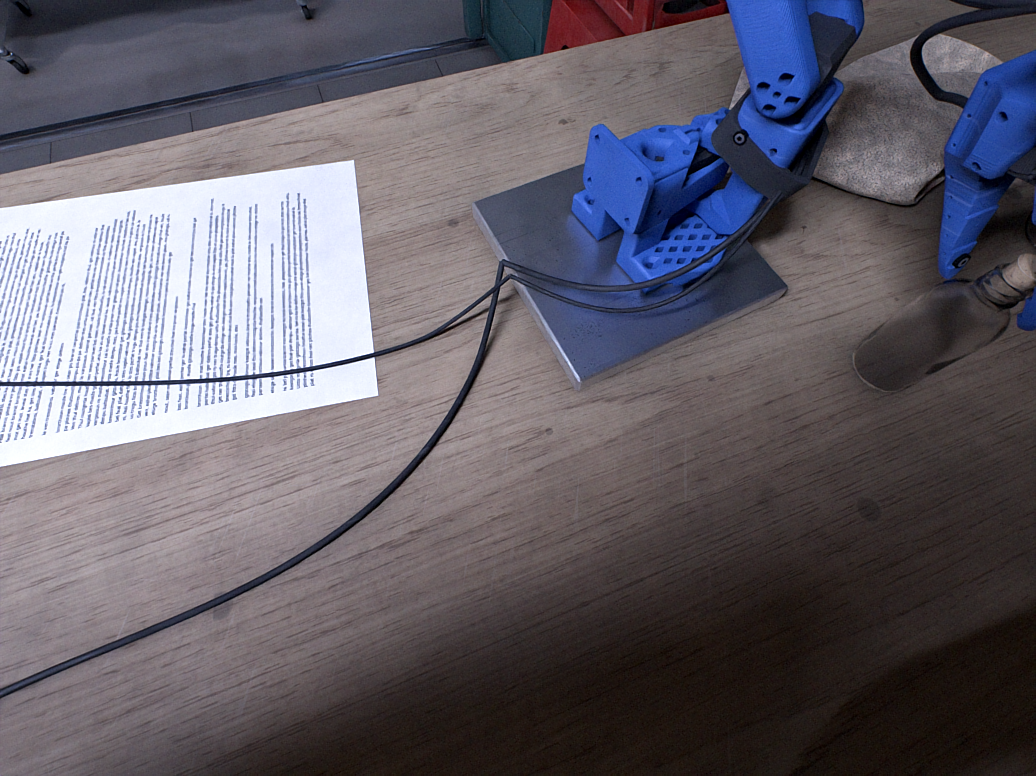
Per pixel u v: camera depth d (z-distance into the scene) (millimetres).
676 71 428
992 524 267
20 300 316
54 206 350
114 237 339
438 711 226
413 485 270
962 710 230
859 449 284
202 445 278
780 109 212
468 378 293
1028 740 225
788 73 208
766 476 276
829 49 206
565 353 289
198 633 238
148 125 1453
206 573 249
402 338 310
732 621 244
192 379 291
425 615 243
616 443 283
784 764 220
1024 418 294
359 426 284
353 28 1673
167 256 333
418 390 295
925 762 221
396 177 369
